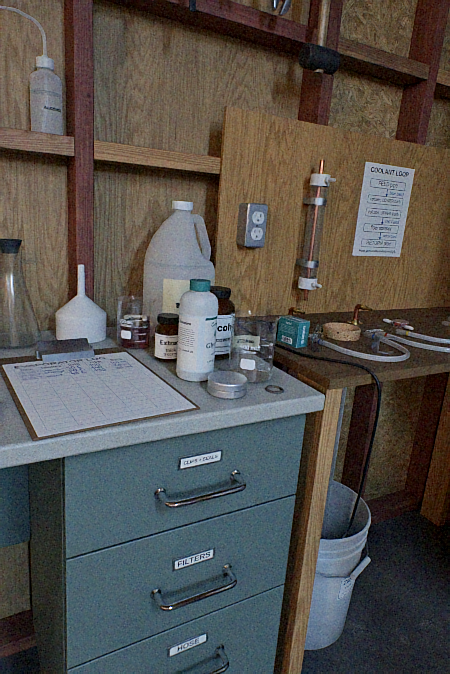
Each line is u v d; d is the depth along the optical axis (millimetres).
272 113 1246
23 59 950
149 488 685
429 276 1568
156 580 737
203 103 1150
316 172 1240
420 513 1905
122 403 672
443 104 1532
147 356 897
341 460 1759
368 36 1326
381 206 1381
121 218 1127
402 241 1463
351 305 1430
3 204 1000
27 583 1264
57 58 977
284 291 1293
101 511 656
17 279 1052
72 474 620
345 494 1397
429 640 1334
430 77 1360
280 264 1262
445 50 1476
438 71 1370
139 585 724
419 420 1915
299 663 1016
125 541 690
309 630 1248
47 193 1035
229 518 778
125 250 1152
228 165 1114
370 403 1630
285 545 864
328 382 825
